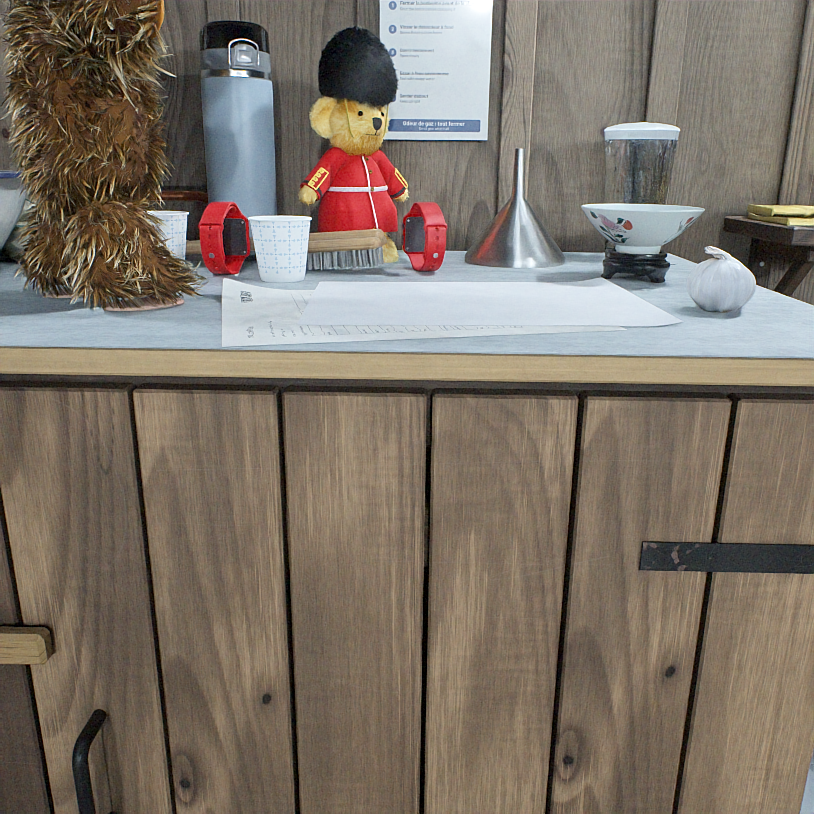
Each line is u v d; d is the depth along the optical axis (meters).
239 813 0.613
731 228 0.987
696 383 0.476
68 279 0.633
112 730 0.591
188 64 0.979
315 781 0.602
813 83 0.960
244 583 0.549
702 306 0.603
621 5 0.946
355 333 0.515
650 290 0.713
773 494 0.518
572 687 0.569
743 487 0.517
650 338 0.512
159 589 0.552
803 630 0.549
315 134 1.001
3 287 0.693
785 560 0.531
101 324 0.538
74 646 0.569
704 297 0.595
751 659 0.558
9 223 0.725
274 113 0.994
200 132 1.004
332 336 0.505
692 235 1.028
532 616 0.551
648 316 0.578
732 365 0.471
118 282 0.570
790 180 0.996
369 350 0.472
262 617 0.557
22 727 0.592
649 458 0.512
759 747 0.581
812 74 0.957
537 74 0.973
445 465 0.517
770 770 0.588
